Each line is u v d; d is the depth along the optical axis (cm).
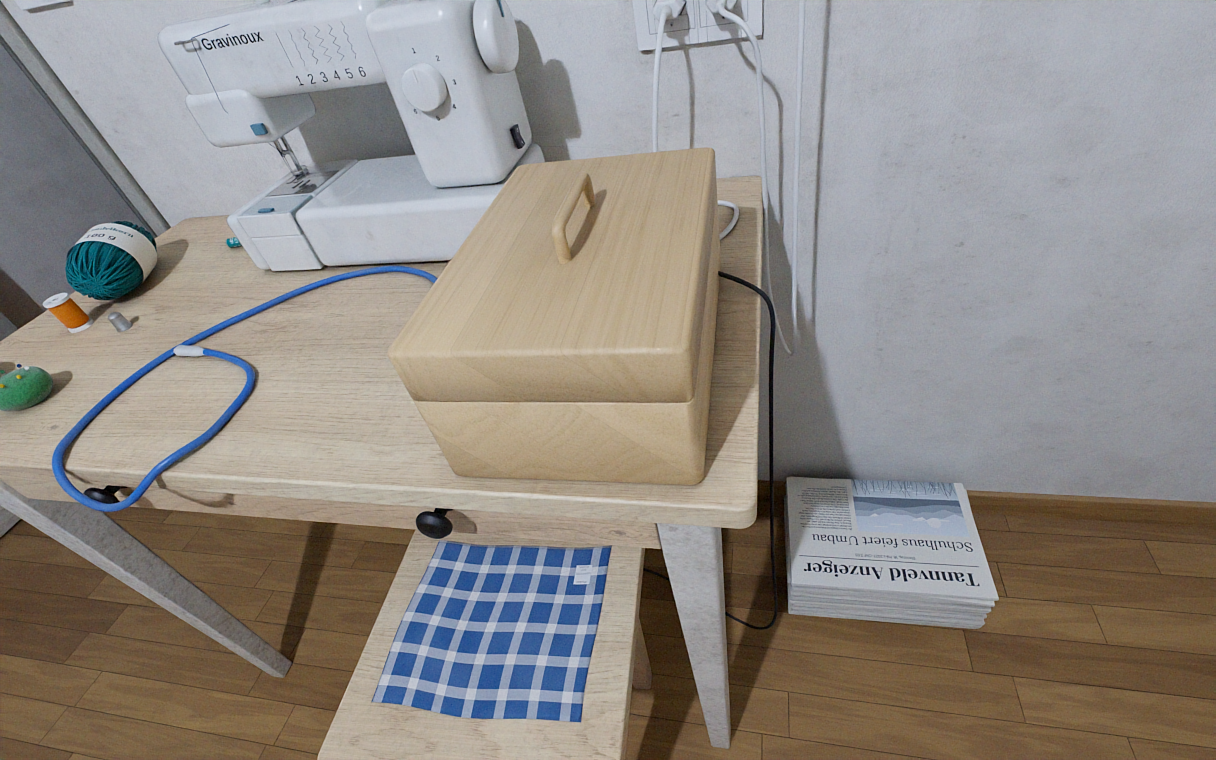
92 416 59.4
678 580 55.2
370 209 68.4
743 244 64.8
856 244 82.3
